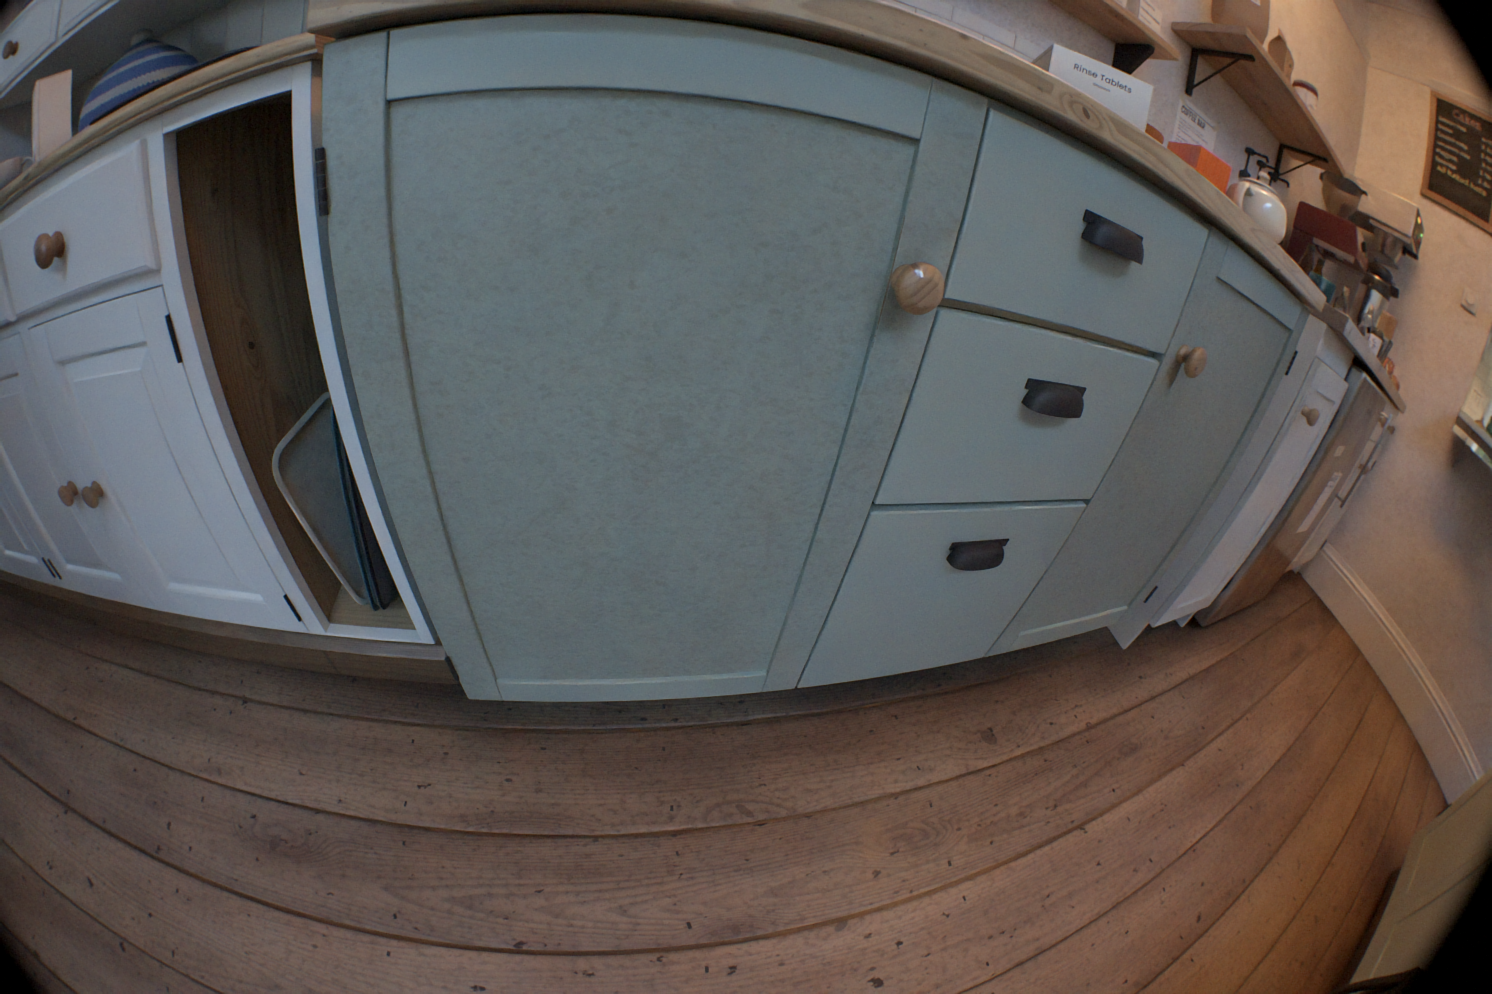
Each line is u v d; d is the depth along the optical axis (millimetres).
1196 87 660
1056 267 374
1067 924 471
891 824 642
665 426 424
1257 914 354
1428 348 584
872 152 310
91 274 245
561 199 302
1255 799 569
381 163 251
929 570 596
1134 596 829
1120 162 328
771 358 402
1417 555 672
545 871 534
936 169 315
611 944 466
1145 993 327
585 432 415
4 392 244
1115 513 628
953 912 518
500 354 360
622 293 350
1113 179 324
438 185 277
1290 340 475
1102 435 512
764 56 257
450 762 633
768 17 229
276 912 350
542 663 599
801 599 584
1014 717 807
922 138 300
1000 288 382
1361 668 815
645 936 482
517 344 359
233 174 358
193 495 466
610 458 434
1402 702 602
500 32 219
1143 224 352
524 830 576
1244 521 720
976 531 568
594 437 419
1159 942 395
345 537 699
